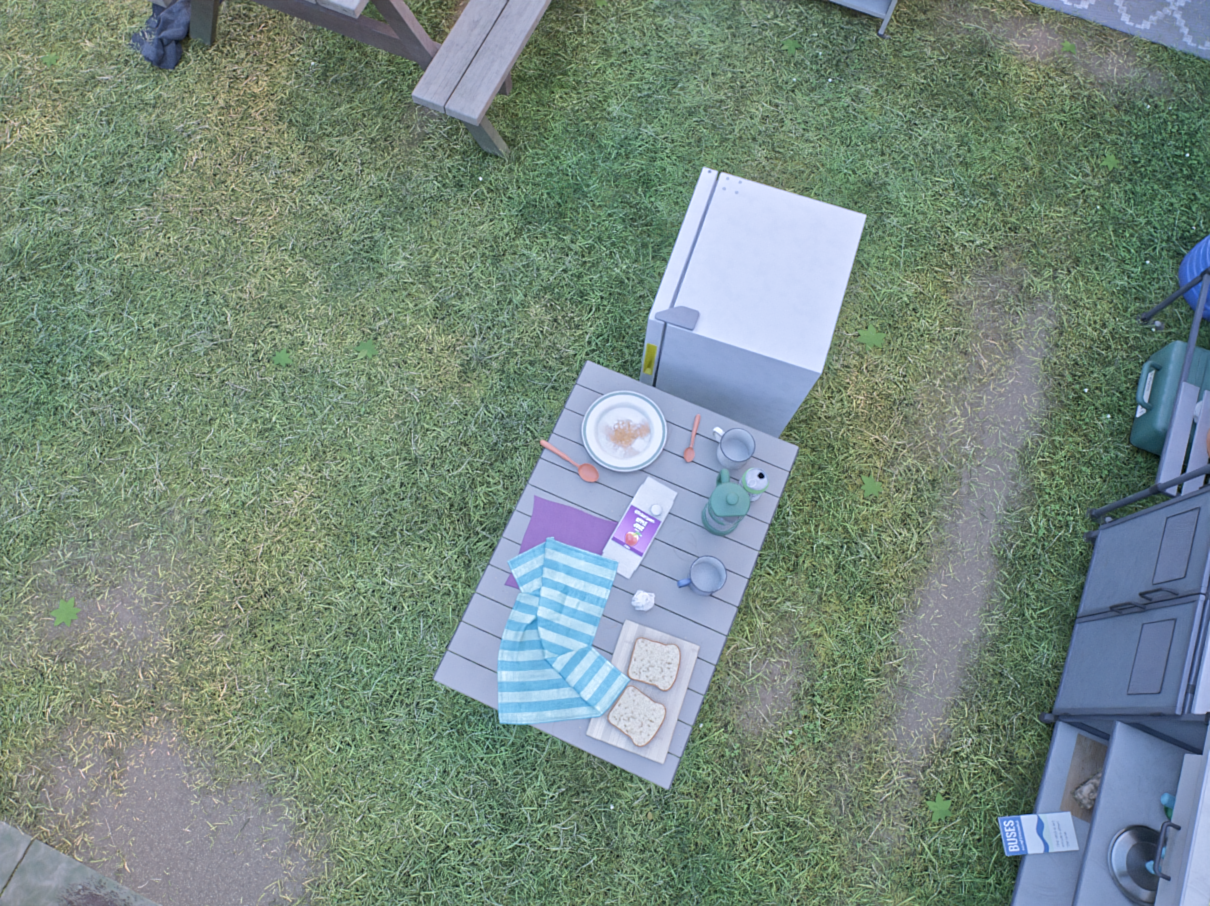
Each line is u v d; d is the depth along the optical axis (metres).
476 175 3.244
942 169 3.288
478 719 2.623
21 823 2.511
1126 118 3.335
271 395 2.956
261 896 2.458
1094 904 2.109
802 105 3.377
